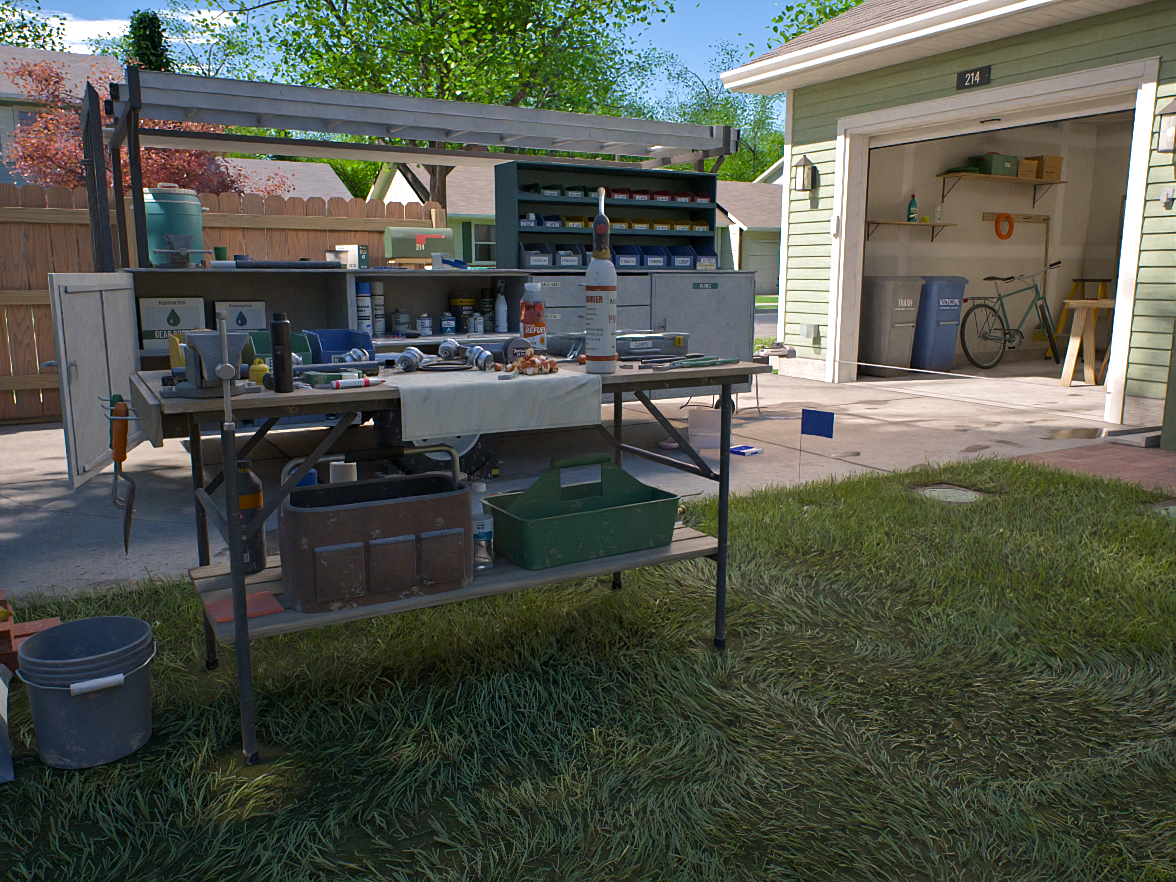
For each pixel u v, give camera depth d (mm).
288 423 3843
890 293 8399
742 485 4256
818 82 8035
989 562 3070
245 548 2157
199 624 2570
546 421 2006
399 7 21302
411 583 1994
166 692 2155
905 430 5744
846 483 4120
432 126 4219
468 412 1911
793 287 8559
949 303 8813
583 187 4587
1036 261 10218
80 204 5934
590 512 2231
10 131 23037
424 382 1936
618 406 2759
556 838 1590
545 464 4712
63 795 1731
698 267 4672
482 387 1920
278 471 4534
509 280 4404
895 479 4308
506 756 1849
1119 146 10190
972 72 6715
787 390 7675
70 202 5904
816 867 1492
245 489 2134
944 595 2812
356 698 2126
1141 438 5323
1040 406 6786
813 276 8322
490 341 3869
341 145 4659
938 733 1970
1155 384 5805
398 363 2143
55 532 3471
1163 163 5637
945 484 4314
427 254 6731
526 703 2047
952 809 1691
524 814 1673
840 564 3108
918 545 3326
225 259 5290
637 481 2458
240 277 4008
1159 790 1755
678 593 2812
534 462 4761
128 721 1860
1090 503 3936
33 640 1887
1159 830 1596
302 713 1990
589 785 1767
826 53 7254
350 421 1872
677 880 1493
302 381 1888
